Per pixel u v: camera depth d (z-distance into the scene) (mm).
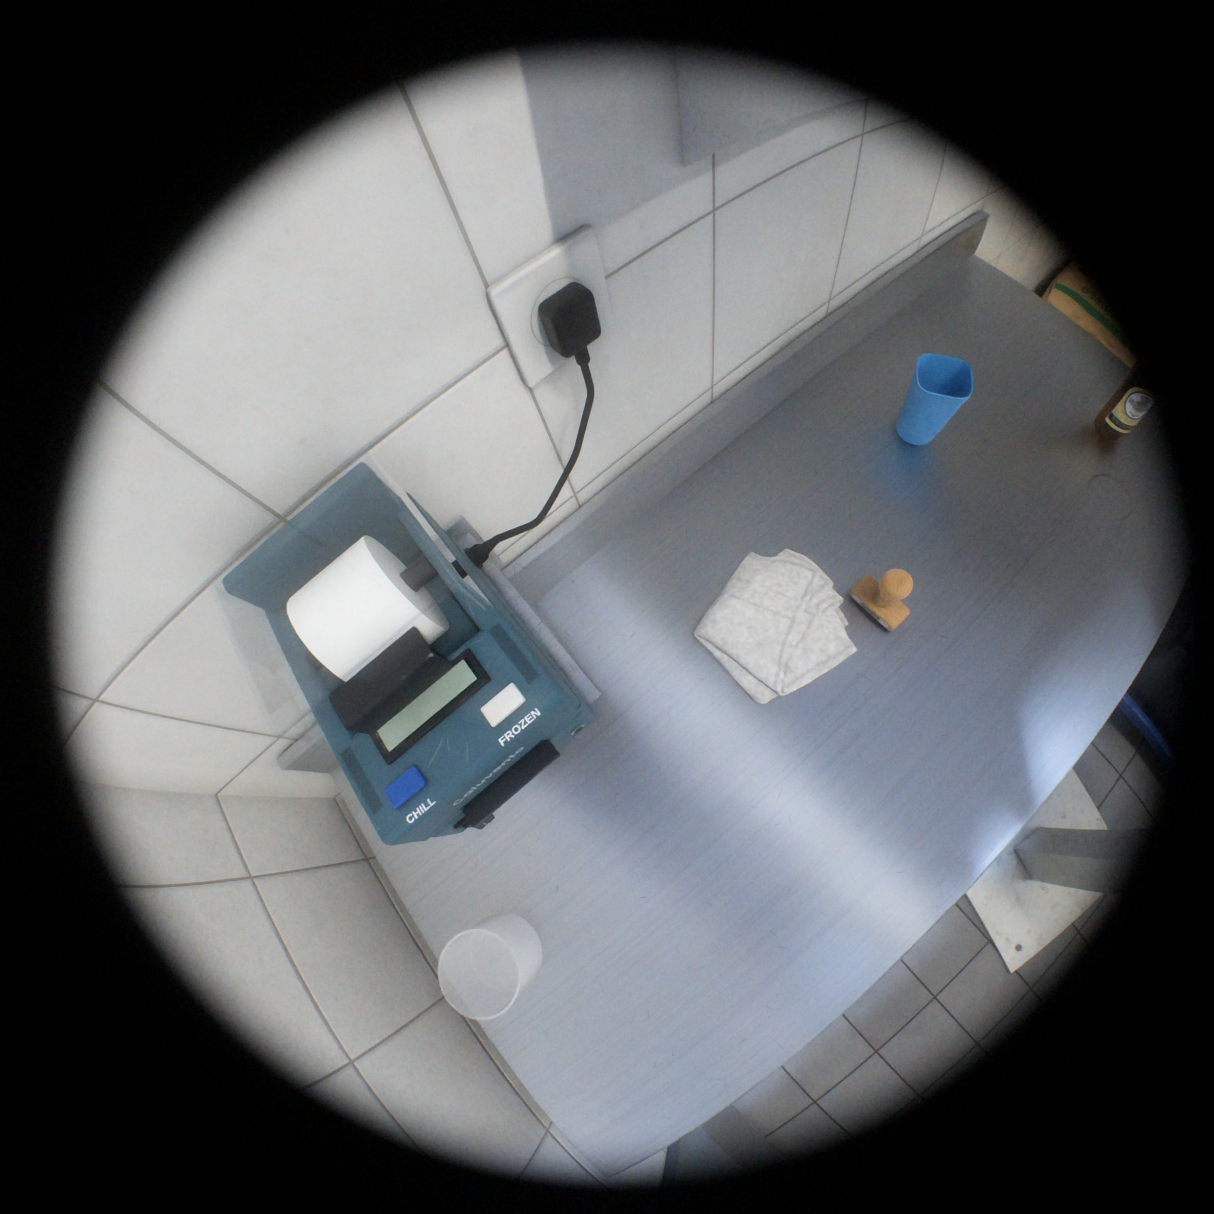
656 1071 426
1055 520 543
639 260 360
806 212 429
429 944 494
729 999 440
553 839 513
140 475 237
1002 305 658
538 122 240
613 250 339
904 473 591
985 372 623
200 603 320
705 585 581
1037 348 625
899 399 627
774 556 580
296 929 445
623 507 578
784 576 547
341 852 594
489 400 369
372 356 285
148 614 296
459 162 233
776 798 495
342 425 305
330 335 260
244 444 269
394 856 530
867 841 469
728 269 426
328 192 205
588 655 574
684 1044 432
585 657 574
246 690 410
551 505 469
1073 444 570
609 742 538
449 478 400
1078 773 1198
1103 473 551
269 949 399
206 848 419
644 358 446
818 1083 1061
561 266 313
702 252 392
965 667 507
